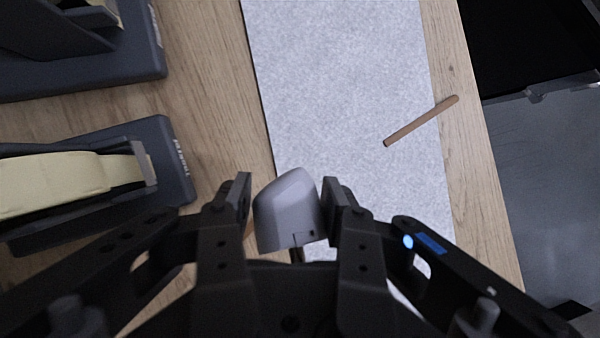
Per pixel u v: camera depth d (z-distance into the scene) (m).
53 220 0.151
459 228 0.358
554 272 1.459
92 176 0.165
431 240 0.093
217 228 0.080
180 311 0.059
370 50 0.322
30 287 0.061
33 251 0.263
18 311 0.055
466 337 0.068
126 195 0.206
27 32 0.202
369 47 0.321
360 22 0.318
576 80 0.472
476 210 0.360
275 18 0.304
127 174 0.214
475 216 0.360
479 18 0.513
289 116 0.313
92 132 0.265
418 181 0.341
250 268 0.074
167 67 0.296
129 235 0.080
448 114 0.346
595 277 1.498
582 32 0.408
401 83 0.330
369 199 0.333
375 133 0.329
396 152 0.334
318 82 0.315
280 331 0.057
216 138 0.308
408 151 0.336
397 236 0.100
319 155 0.321
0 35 0.200
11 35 0.202
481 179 0.358
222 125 0.308
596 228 1.478
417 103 0.334
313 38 0.311
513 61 0.531
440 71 0.340
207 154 0.308
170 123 0.288
